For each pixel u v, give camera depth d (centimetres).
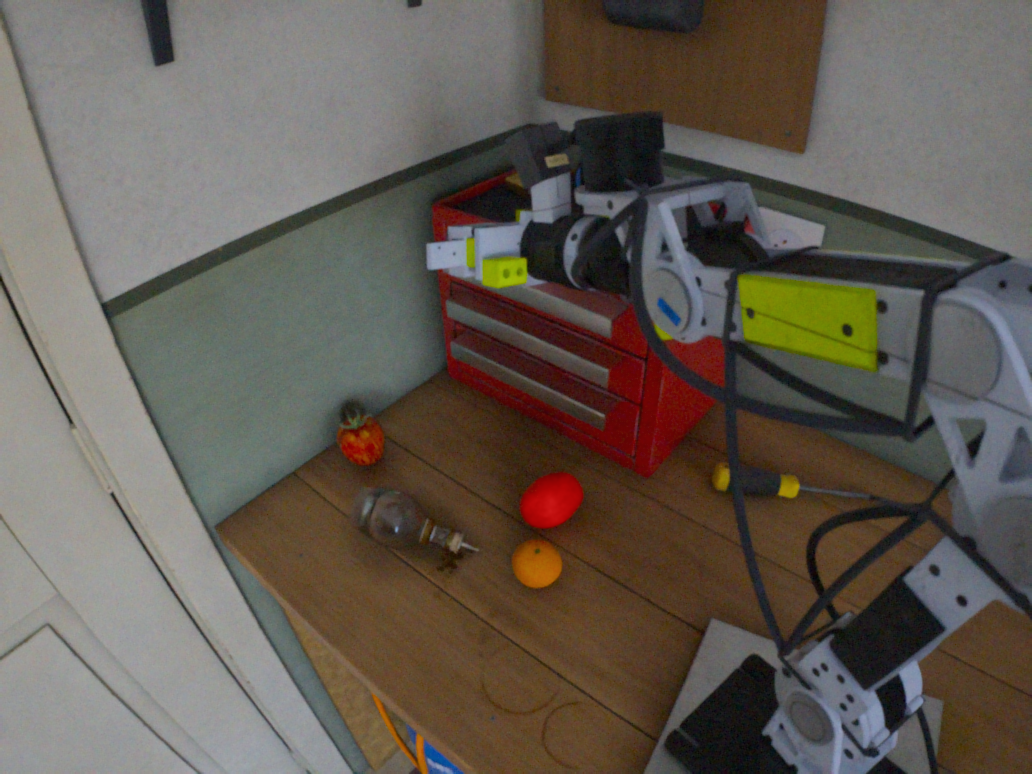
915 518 26.5
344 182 69.8
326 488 78.2
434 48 71.2
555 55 79.0
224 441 70.6
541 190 49.0
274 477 78.7
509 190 82.3
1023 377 20.1
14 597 56.0
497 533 72.0
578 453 81.6
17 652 58.5
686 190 39.9
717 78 66.9
